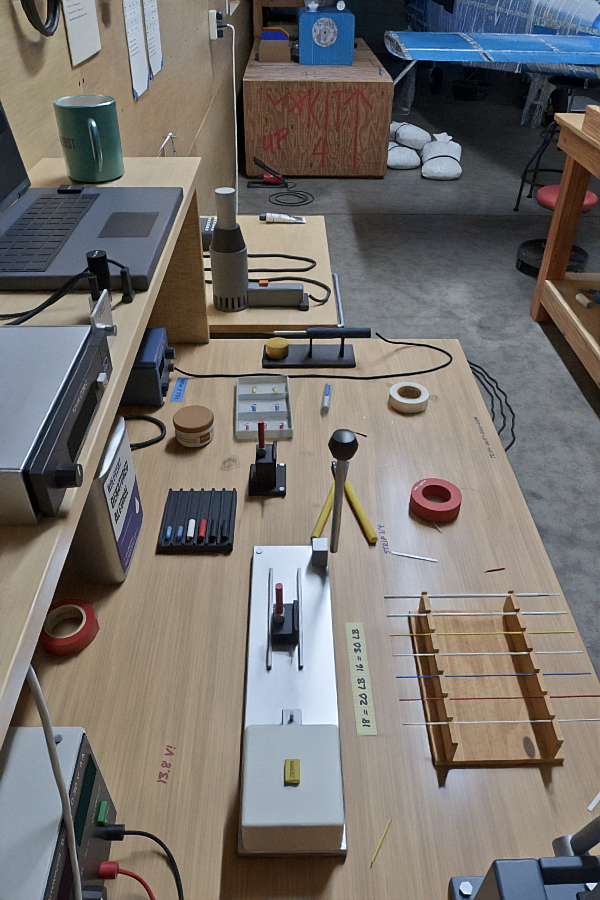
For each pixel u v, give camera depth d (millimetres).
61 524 388
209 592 751
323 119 4718
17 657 319
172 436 980
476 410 1039
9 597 345
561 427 2524
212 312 1295
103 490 674
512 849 540
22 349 465
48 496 376
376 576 772
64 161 994
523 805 568
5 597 345
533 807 567
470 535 825
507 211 4472
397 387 1054
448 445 969
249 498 875
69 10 1123
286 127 4748
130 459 761
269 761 536
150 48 1818
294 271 1452
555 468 2331
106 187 842
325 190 4786
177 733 619
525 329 3142
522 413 2595
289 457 944
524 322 3198
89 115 851
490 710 631
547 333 3113
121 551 737
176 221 790
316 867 529
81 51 1193
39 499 377
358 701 646
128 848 539
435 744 604
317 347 1175
